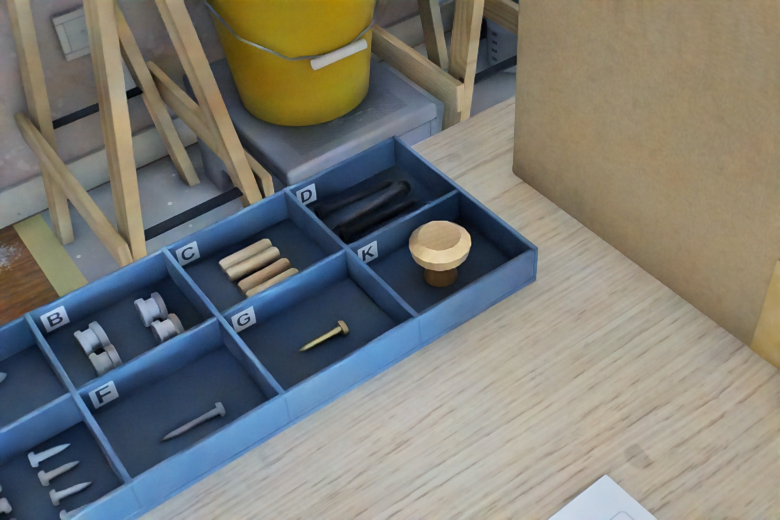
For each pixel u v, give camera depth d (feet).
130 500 1.328
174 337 1.501
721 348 1.523
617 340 1.547
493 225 1.671
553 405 1.462
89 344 1.540
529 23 1.611
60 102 5.376
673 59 1.375
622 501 1.333
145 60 5.549
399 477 1.386
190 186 5.746
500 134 1.954
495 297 1.603
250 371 1.497
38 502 1.375
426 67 5.107
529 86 1.691
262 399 1.485
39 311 1.562
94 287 1.601
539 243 1.719
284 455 1.424
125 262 4.283
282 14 4.362
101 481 1.394
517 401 1.471
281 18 4.379
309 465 1.409
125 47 4.979
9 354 1.573
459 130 1.972
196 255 1.697
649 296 1.612
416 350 1.549
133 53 5.026
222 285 1.669
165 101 5.255
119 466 1.332
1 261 5.371
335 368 1.444
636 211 1.602
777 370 1.486
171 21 3.812
